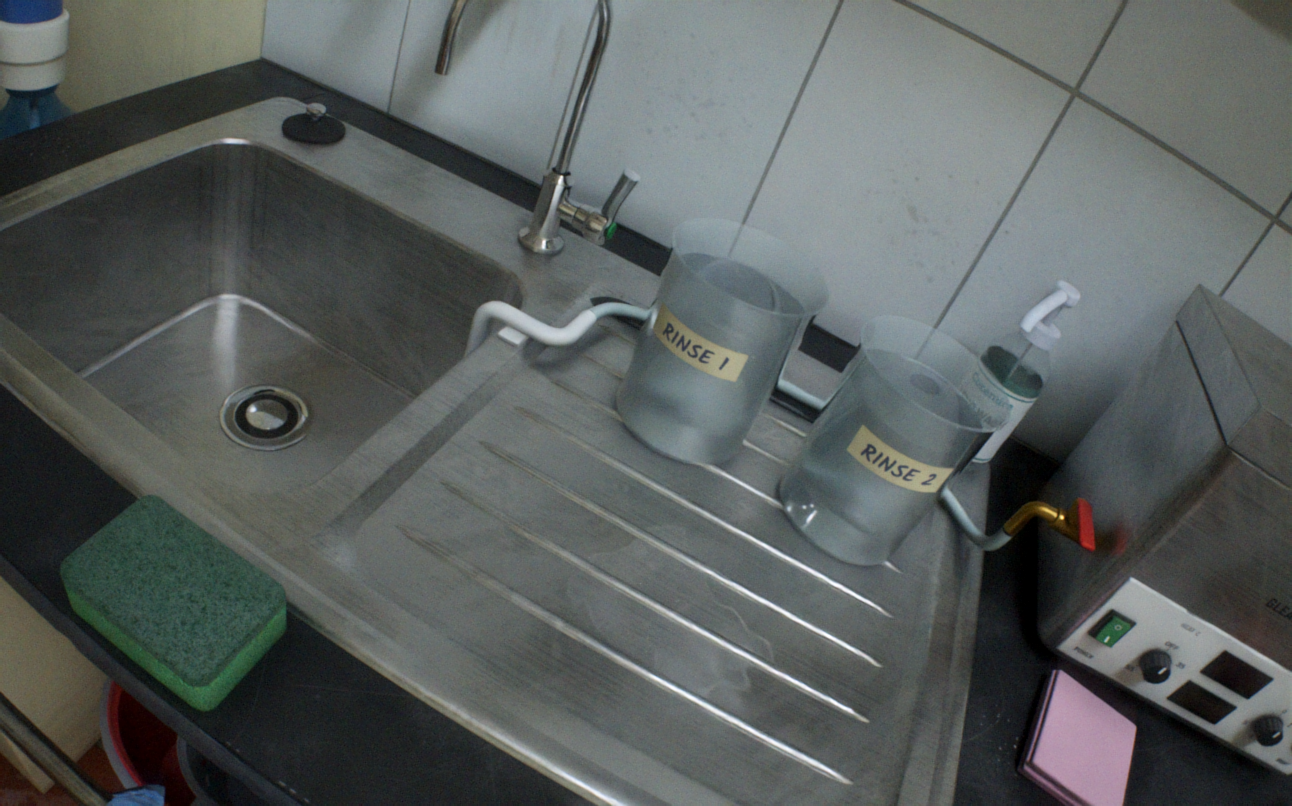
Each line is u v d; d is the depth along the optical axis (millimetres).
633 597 462
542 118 759
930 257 683
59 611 335
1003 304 677
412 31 760
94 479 390
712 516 530
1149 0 506
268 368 731
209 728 321
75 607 327
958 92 603
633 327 669
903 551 568
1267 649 441
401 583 419
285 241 741
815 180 690
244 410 683
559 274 682
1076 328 659
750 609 484
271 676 350
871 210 683
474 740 363
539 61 729
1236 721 474
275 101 766
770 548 525
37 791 913
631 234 782
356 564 416
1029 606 560
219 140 682
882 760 428
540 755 364
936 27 584
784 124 675
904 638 504
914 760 426
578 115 630
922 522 600
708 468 567
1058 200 613
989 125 606
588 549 480
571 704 395
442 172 752
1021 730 468
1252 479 396
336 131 741
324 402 724
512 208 741
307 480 652
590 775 364
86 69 979
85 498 379
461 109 786
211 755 330
